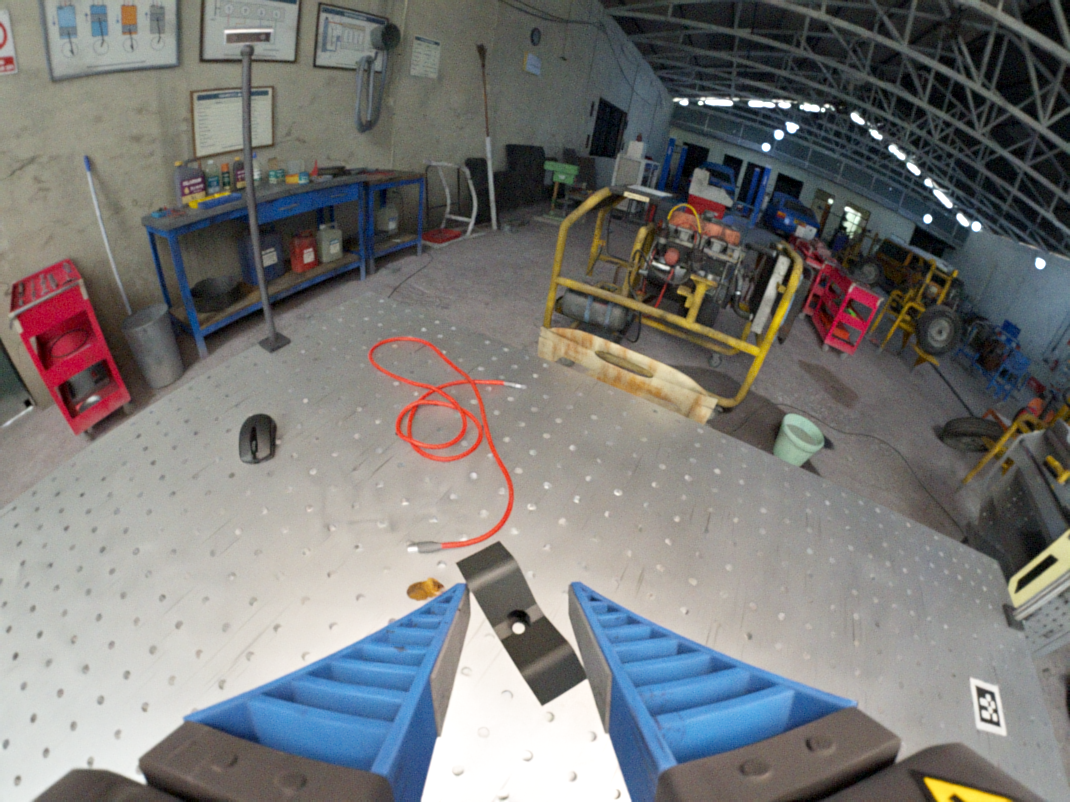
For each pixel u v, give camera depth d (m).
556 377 0.836
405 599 0.416
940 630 0.395
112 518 0.361
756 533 0.566
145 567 0.332
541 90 4.910
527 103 4.774
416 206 3.868
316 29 1.797
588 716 0.334
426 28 2.637
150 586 0.317
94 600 0.265
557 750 0.301
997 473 2.140
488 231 4.494
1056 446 0.686
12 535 0.253
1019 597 0.594
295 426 0.601
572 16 4.519
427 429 0.654
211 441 0.531
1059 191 2.733
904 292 3.433
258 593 0.369
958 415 2.949
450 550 0.482
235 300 1.989
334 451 0.578
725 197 4.905
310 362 0.750
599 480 0.621
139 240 1.499
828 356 3.262
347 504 0.506
